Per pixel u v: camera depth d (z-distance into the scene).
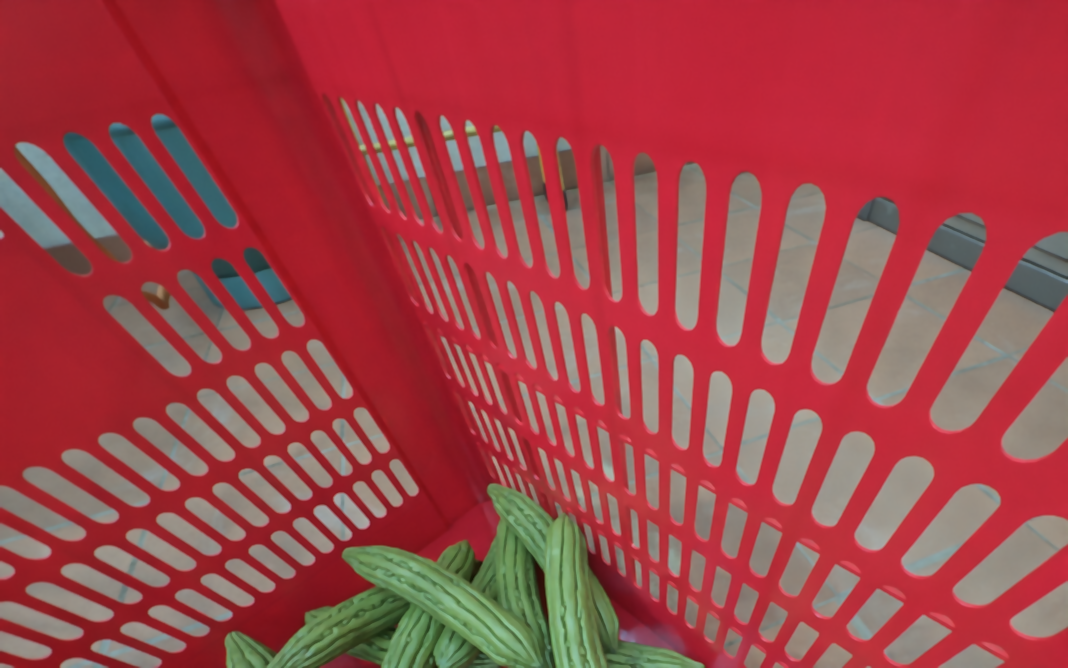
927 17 0.071
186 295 0.231
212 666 0.347
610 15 0.102
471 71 0.138
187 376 0.248
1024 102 0.070
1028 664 0.137
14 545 0.499
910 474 0.483
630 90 0.110
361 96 0.184
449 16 0.131
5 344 0.198
